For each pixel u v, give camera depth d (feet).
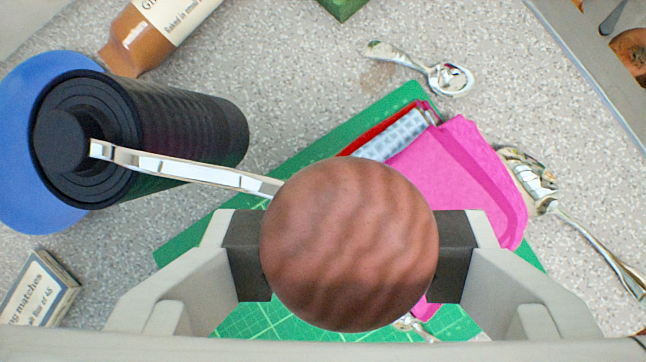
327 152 1.213
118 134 0.489
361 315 0.262
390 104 1.195
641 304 1.052
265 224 0.267
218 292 0.301
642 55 1.407
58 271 1.287
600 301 1.076
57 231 1.274
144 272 1.287
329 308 0.263
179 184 0.684
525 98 1.147
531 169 1.111
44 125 0.449
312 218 0.252
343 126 1.211
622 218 1.082
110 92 0.481
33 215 1.327
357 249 0.252
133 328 0.230
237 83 1.283
